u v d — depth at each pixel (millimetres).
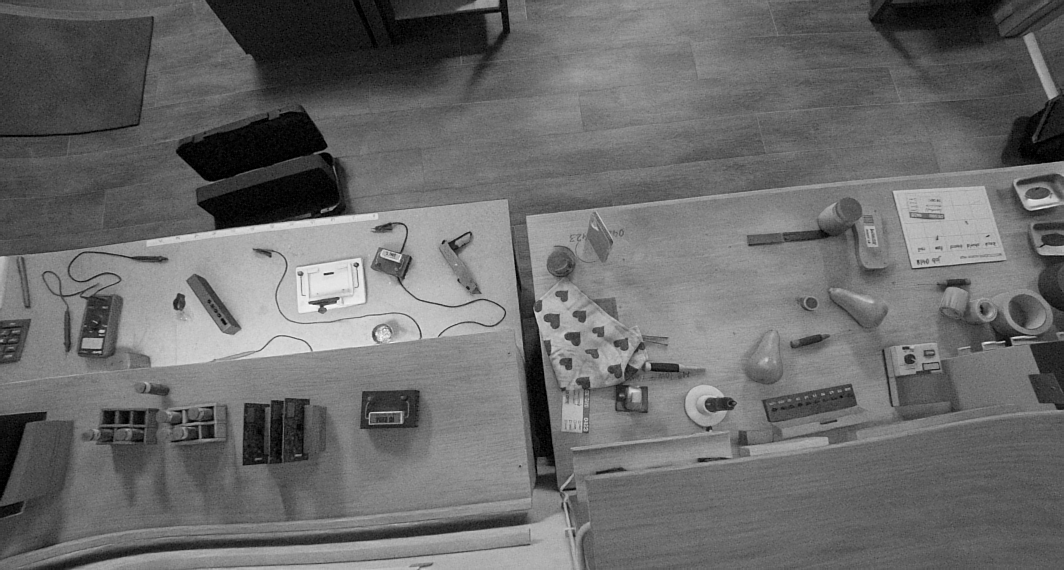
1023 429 348
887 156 2265
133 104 2358
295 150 2190
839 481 342
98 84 2394
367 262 1349
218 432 816
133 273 1347
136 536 771
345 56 2410
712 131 2299
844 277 1206
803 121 2308
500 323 1307
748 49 2402
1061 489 339
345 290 1315
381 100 2350
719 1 2470
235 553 653
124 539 771
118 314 1313
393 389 857
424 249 1357
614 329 1158
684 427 1127
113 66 2419
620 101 2339
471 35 2431
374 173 2262
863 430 885
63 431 826
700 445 831
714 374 1154
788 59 2388
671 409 1136
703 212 1248
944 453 345
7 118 2345
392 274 1328
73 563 809
